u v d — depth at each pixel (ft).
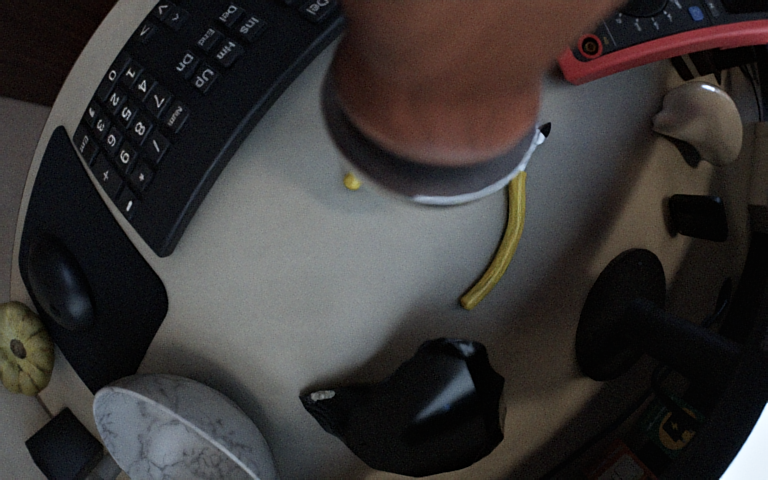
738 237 0.553
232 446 0.326
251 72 0.396
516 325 0.527
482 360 0.401
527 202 0.496
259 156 0.467
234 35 0.383
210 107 0.400
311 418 0.539
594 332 0.510
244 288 0.497
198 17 0.371
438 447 0.417
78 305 0.415
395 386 0.435
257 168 0.470
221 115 0.403
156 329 0.493
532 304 0.523
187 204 0.421
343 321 0.511
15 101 1.109
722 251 0.550
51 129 0.415
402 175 0.208
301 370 0.522
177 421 0.500
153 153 0.390
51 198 0.435
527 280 0.516
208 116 0.402
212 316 0.502
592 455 0.618
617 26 0.279
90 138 0.375
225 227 0.481
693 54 0.356
